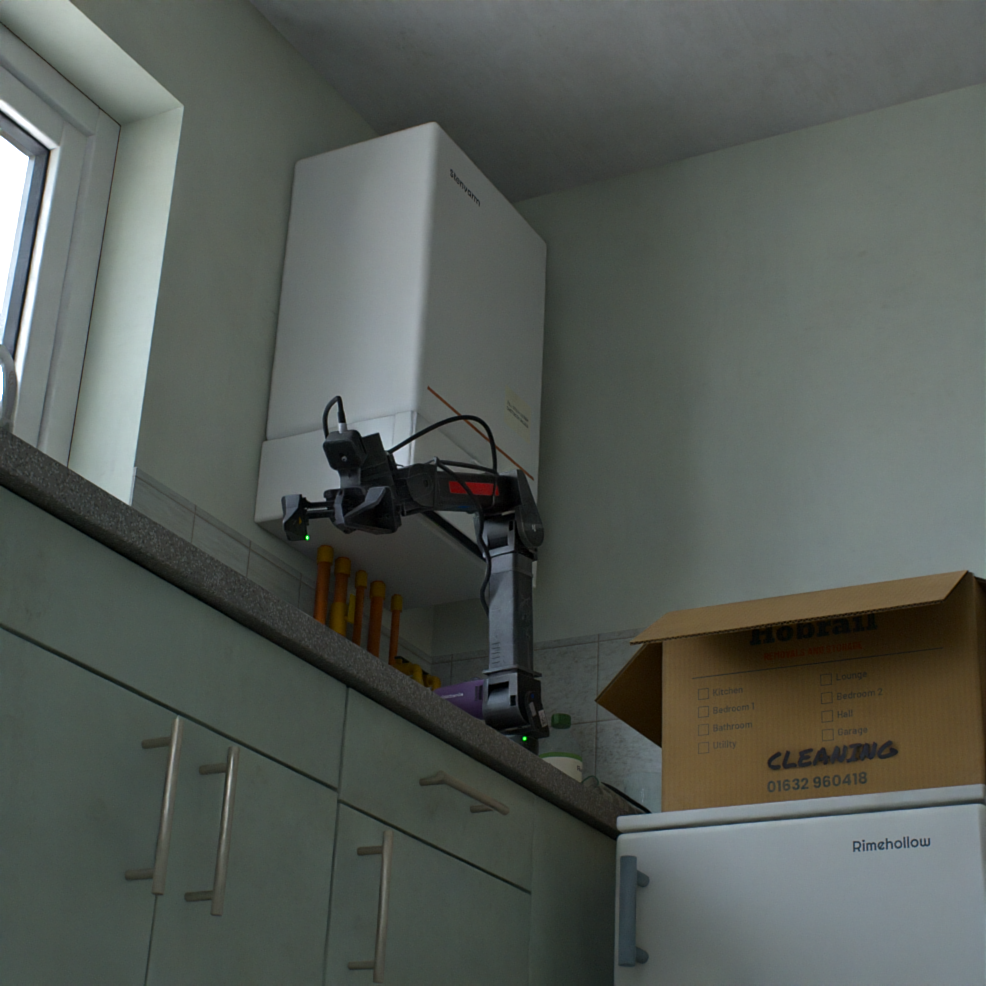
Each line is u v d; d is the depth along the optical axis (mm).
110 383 2923
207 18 3207
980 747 2447
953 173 3401
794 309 3451
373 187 3249
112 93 3079
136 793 1795
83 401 2937
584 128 3638
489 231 3358
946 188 3395
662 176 3723
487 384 3251
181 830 1847
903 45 3361
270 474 3103
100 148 3098
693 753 2642
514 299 3405
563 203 3819
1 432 1677
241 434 3097
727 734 2628
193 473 2960
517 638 2701
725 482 3378
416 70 3499
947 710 2488
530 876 2487
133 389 2893
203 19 3196
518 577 2735
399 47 3439
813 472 3299
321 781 2084
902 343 3314
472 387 3198
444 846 2298
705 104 3549
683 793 2625
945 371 3252
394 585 3305
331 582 3270
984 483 3135
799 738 2574
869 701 2546
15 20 2918
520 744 2660
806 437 3333
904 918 2301
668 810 2626
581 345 3655
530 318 3454
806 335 3417
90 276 3021
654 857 2493
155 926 1788
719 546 3332
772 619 2532
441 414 3082
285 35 3423
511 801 2473
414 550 3156
